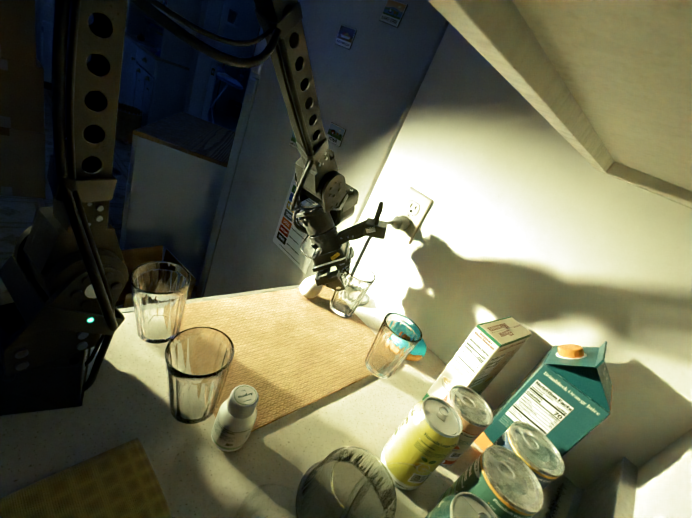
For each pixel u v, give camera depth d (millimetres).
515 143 613
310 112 461
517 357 633
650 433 509
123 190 2633
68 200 276
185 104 3460
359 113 923
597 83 216
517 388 545
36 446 334
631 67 171
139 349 469
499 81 625
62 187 276
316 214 637
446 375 572
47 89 3854
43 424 352
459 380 553
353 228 653
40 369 332
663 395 496
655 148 312
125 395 409
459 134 683
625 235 515
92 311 344
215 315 576
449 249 713
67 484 306
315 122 481
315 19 1018
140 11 3763
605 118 290
